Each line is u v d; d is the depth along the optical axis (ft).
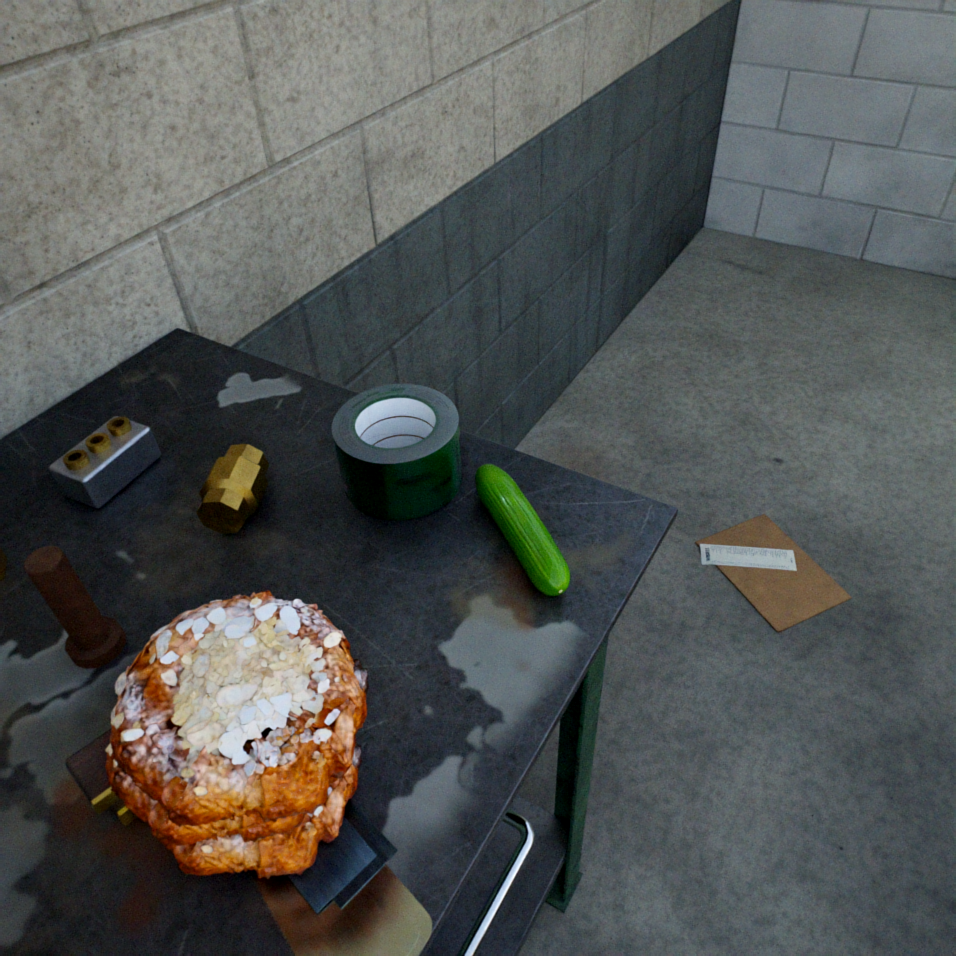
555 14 5.198
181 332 3.273
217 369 3.067
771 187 9.496
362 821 1.736
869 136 8.629
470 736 1.894
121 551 2.369
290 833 1.505
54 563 1.857
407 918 1.596
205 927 1.596
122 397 2.947
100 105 2.726
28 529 2.447
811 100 8.706
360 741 1.891
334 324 4.248
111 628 2.106
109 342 3.063
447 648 2.083
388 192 4.276
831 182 9.109
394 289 4.633
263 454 2.502
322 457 2.665
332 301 4.168
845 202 9.171
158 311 3.216
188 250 3.247
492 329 5.913
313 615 1.561
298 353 4.069
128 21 2.715
